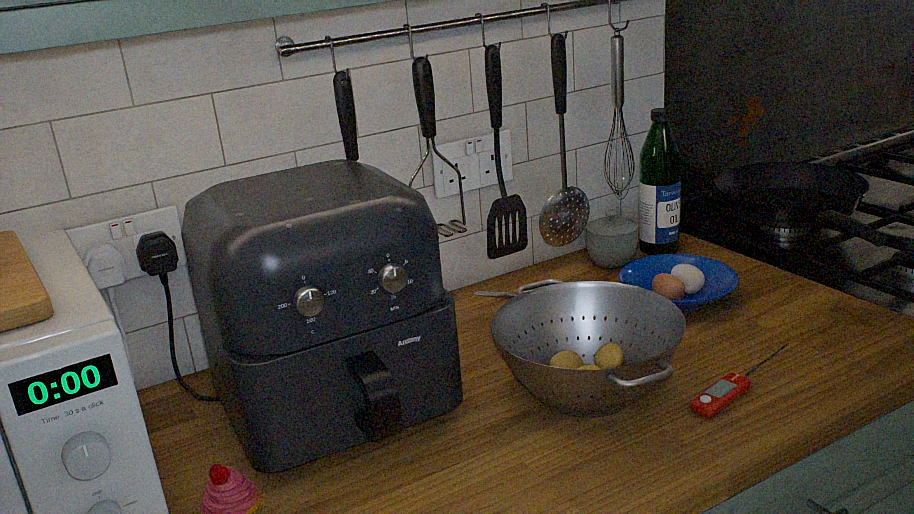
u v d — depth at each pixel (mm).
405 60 1243
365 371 907
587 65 1416
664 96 1533
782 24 1633
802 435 972
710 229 1529
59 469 759
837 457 1067
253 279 863
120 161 1082
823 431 991
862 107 1838
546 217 1374
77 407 751
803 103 1734
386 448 1010
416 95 1189
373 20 1199
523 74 1356
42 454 747
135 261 1122
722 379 1060
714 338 1193
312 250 880
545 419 1040
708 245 1504
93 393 755
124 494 799
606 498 894
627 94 1480
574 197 1387
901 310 1235
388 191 955
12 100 1000
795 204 1548
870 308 1238
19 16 711
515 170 1405
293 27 1144
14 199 1033
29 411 730
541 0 1332
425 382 993
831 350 1137
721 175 1599
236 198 977
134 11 755
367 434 931
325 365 923
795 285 1328
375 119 1247
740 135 1666
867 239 1242
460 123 1324
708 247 1496
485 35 1299
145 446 796
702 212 1603
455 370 1013
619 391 969
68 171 1054
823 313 1235
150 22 764
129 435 785
